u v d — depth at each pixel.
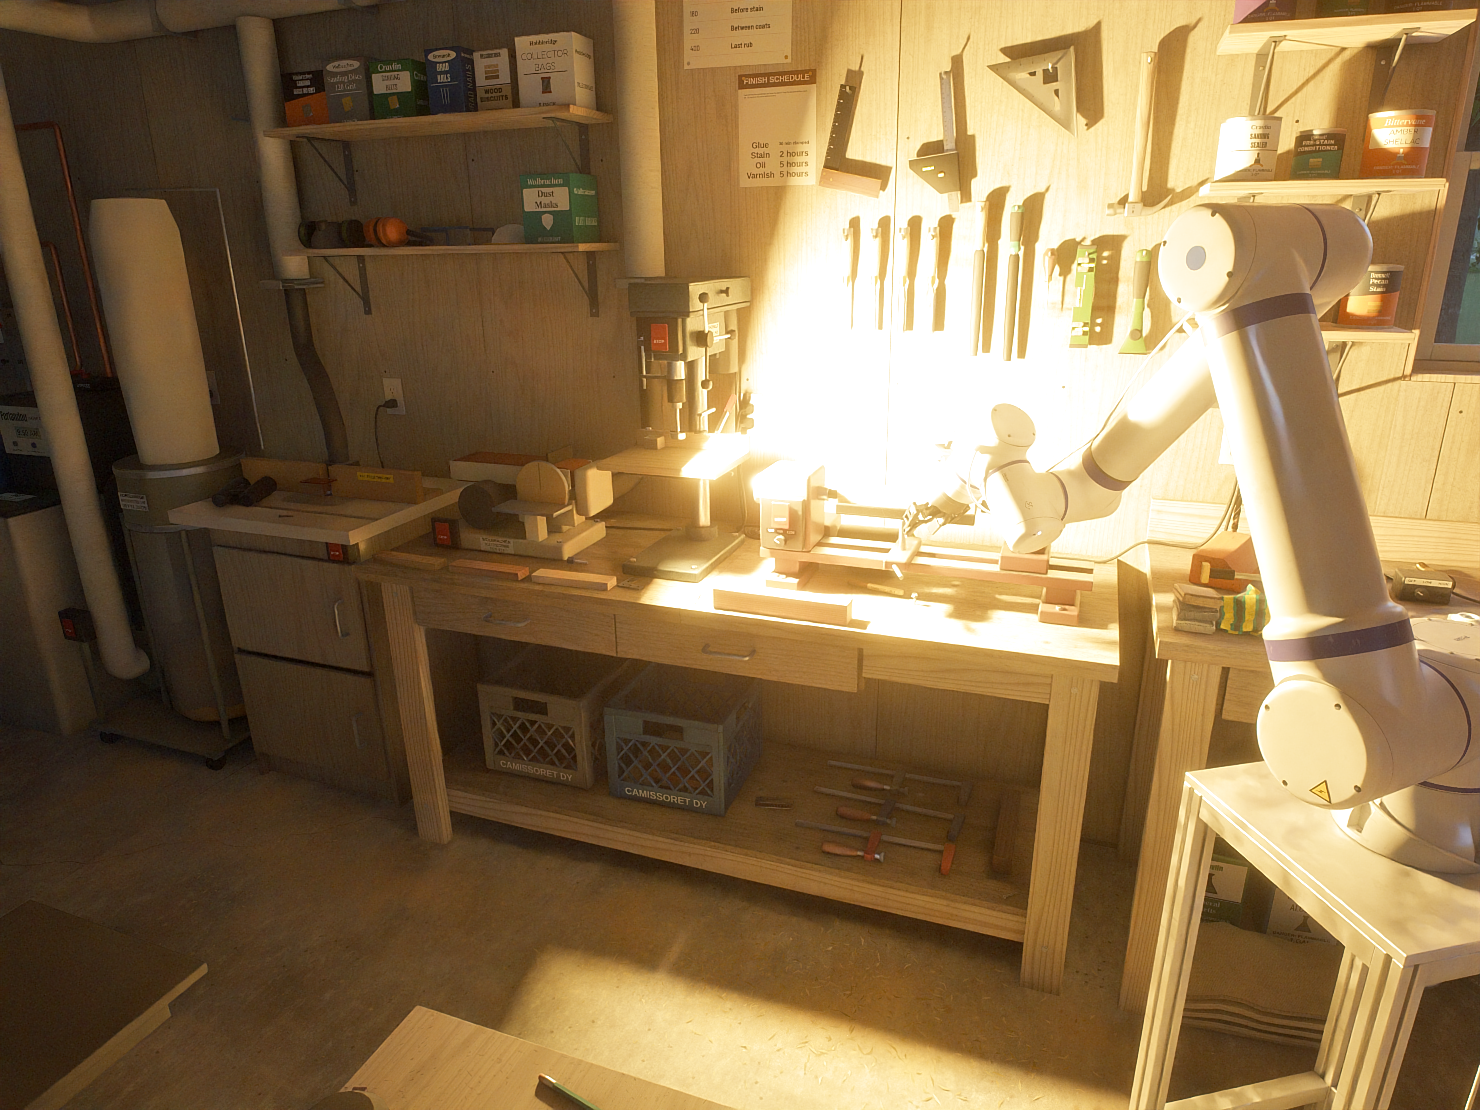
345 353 2.954
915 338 2.314
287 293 2.830
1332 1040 1.648
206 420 2.891
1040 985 2.058
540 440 2.794
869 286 2.315
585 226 2.406
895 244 2.262
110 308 2.687
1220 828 1.332
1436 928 1.070
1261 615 1.706
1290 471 1.104
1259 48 1.848
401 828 2.682
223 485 2.889
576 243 2.322
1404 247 1.904
